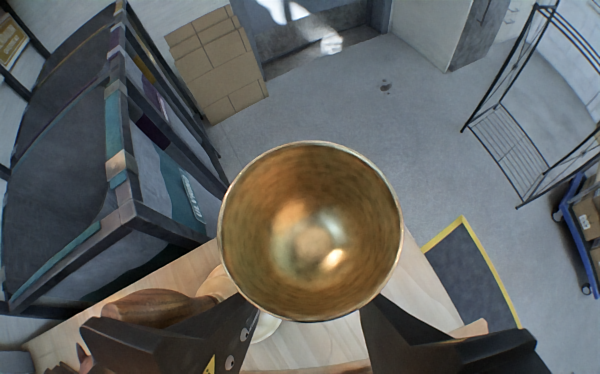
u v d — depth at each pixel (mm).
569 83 1163
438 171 1140
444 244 1005
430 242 1024
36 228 388
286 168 113
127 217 243
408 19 1335
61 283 298
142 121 562
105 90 342
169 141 679
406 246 211
